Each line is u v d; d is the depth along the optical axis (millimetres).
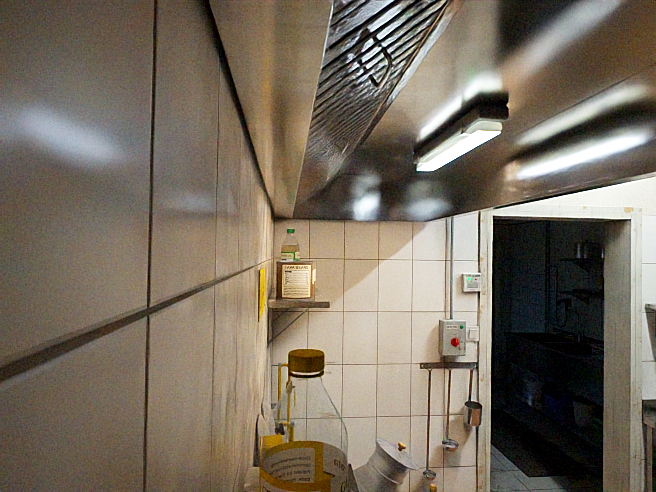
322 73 576
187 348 298
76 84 135
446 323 2430
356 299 2453
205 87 345
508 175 1639
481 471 2504
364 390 2450
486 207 1733
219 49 411
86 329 145
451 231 2493
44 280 119
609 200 2629
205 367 368
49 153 120
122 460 180
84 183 142
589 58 969
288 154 829
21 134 108
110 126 162
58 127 125
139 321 198
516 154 1585
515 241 6262
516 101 1246
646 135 1012
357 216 2429
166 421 247
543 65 1009
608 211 2615
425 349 2492
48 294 121
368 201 2437
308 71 449
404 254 2487
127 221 181
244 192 681
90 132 145
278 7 333
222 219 451
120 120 171
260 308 1123
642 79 1027
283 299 1677
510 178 1624
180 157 268
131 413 190
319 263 2434
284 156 847
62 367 130
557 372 4231
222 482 487
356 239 2459
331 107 788
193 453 324
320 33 371
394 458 1895
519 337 4934
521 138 1553
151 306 215
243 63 432
